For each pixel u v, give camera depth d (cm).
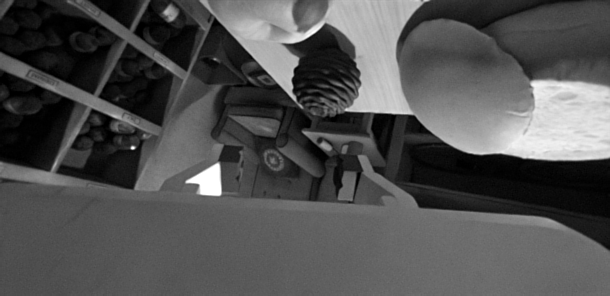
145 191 8.7
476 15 17.4
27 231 7.0
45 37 108.6
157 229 7.4
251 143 215.1
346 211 8.7
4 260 6.3
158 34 141.8
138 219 7.6
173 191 9.8
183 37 156.0
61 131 107.3
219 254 6.9
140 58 124.2
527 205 106.6
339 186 13.0
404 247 7.7
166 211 7.9
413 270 7.1
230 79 181.2
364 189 12.4
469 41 15.7
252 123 184.9
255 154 219.4
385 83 27.7
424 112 20.5
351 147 143.1
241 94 190.8
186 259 6.7
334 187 213.4
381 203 10.7
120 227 7.3
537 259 7.9
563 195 150.3
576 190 148.8
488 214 9.4
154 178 169.0
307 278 6.6
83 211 7.7
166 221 7.6
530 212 105.5
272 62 30.2
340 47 24.3
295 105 164.9
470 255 7.7
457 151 140.7
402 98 29.5
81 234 7.0
